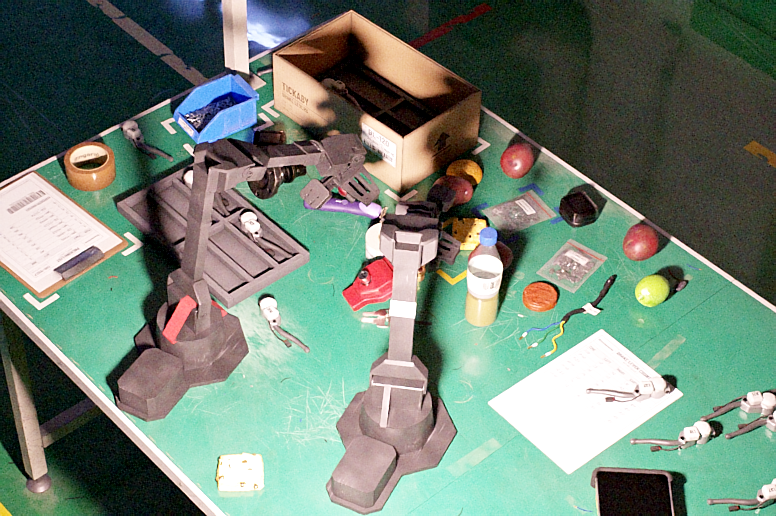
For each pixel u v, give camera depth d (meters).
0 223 3.326
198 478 2.872
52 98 4.895
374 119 3.369
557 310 3.193
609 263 3.292
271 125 3.580
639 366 3.089
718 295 3.234
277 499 2.843
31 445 3.719
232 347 3.087
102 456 3.915
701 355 3.116
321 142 3.007
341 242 3.317
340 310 3.178
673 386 3.054
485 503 2.848
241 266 3.248
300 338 3.121
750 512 2.849
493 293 3.095
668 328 3.165
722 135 4.848
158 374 2.973
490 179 3.469
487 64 5.069
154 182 3.435
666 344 3.134
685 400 3.032
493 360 3.093
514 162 3.425
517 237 3.339
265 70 3.702
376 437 2.892
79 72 4.989
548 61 5.088
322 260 3.277
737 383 3.066
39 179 3.427
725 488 2.885
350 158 3.061
